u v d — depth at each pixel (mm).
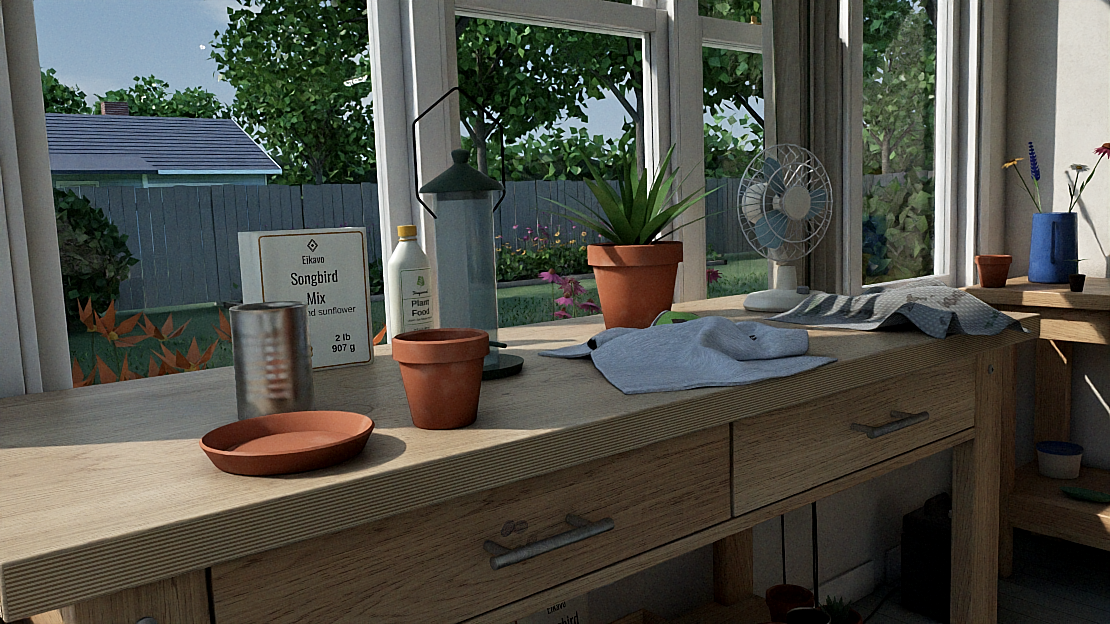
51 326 1142
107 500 630
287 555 673
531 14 1571
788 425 1065
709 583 1935
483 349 800
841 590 2251
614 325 1359
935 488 2545
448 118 1454
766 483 1045
